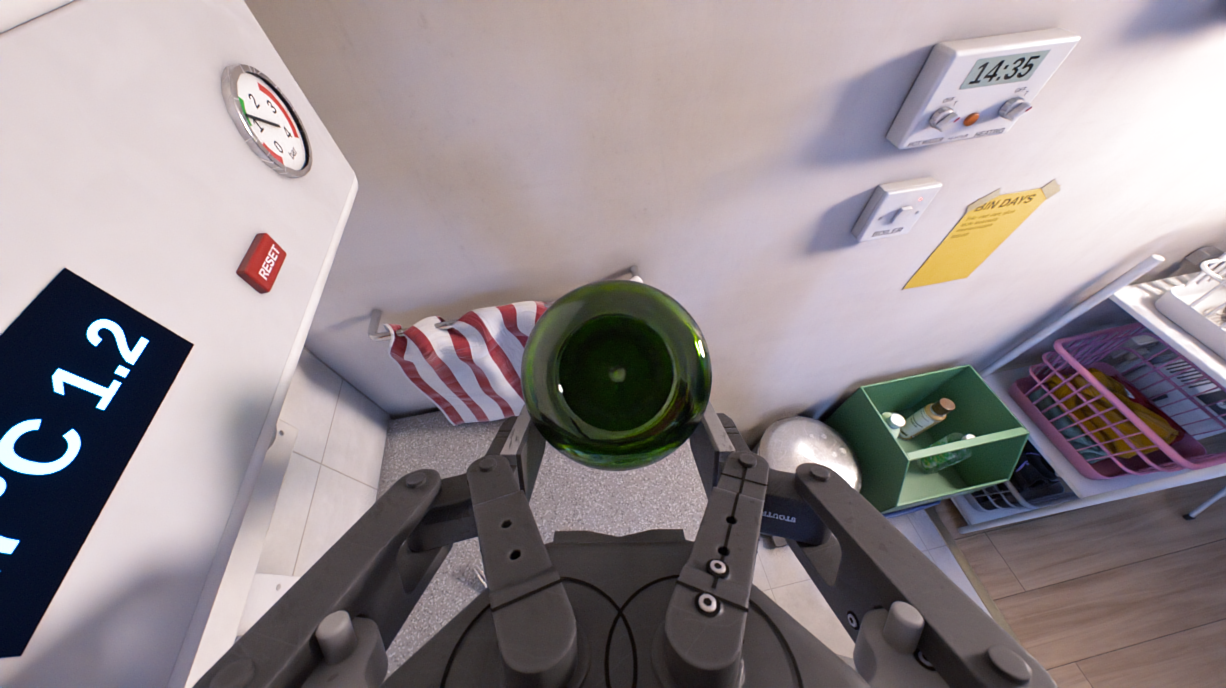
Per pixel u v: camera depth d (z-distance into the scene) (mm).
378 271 488
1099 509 1434
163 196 129
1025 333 1096
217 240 146
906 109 439
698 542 78
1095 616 1252
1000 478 1104
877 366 1076
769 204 526
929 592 72
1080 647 1209
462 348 529
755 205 523
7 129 94
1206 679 1155
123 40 125
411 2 295
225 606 331
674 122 409
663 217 508
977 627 66
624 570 79
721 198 502
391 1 292
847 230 599
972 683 60
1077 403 1076
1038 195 620
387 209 424
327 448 577
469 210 445
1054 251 770
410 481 103
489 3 304
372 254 466
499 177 420
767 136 444
